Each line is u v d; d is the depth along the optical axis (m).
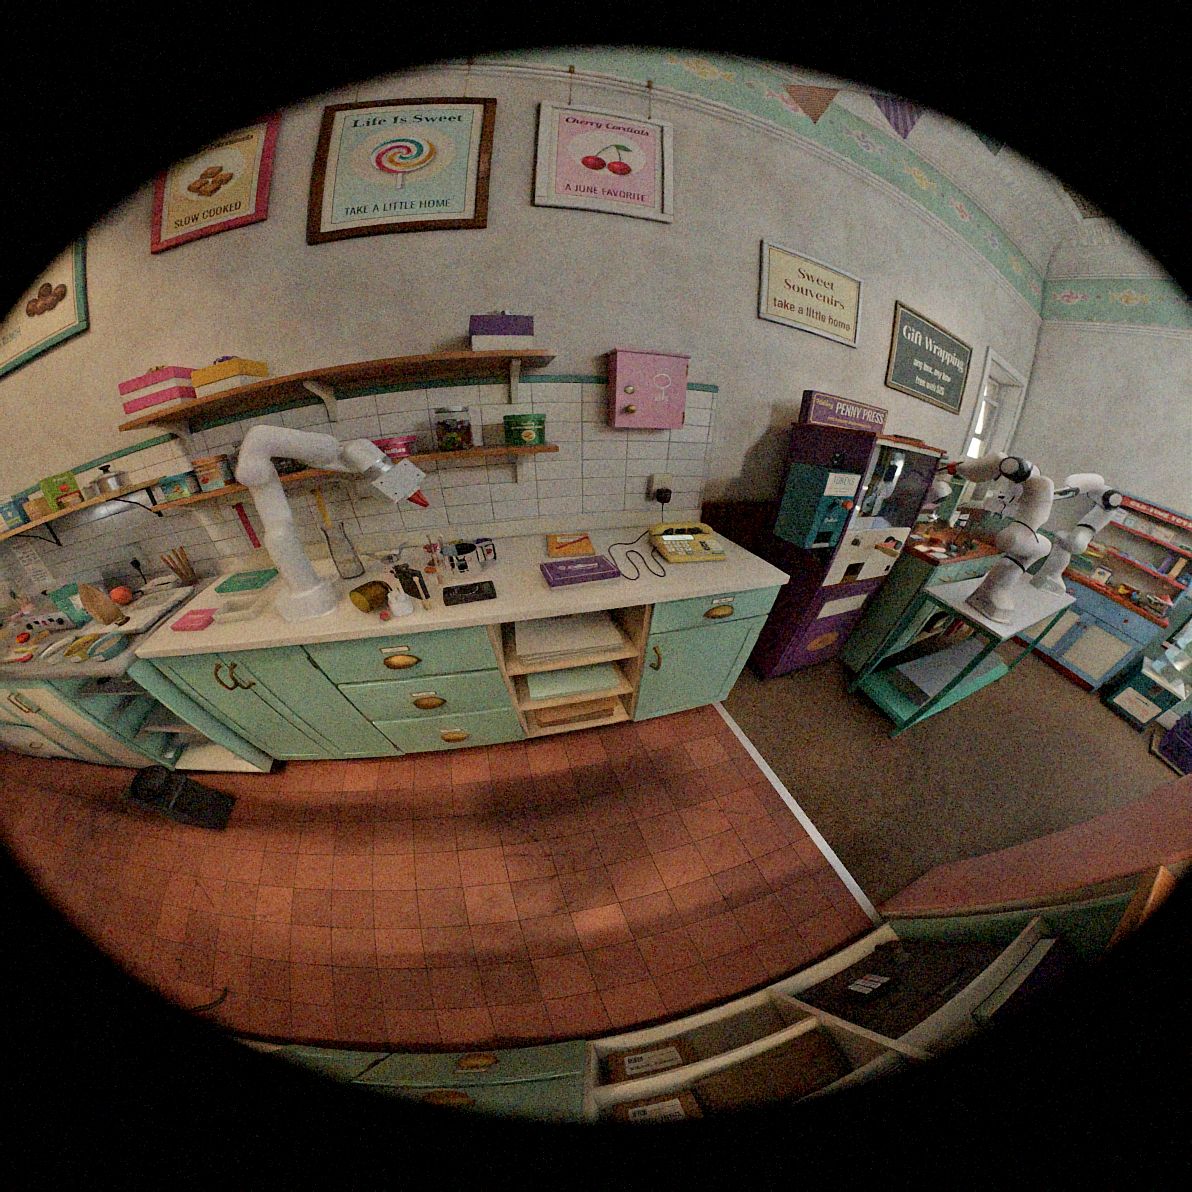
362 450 0.634
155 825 0.528
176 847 0.495
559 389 0.929
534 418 0.844
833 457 0.983
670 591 0.856
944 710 1.285
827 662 1.712
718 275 0.755
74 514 0.525
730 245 0.676
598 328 0.829
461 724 1.014
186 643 0.559
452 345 0.762
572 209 0.529
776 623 1.453
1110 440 0.934
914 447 0.881
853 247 0.683
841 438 0.932
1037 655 1.541
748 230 0.634
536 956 0.496
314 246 0.415
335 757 0.993
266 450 0.494
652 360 0.861
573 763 1.191
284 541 0.601
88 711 0.463
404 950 0.451
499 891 0.694
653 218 0.574
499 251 0.593
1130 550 0.981
